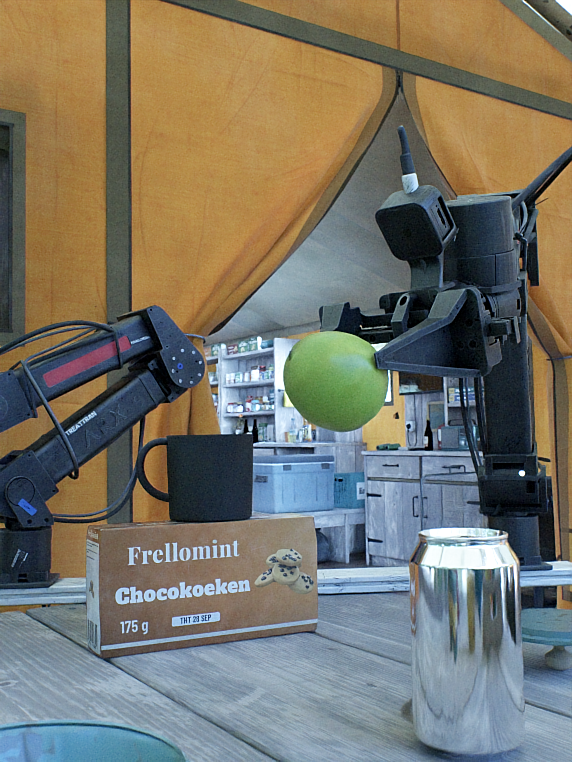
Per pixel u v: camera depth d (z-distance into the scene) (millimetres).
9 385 963
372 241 5781
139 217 2370
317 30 2750
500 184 3229
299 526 811
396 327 615
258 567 788
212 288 2513
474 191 3069
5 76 2186
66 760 292
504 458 1009
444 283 643
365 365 539
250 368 8594
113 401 1044
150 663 704
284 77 2672
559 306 3371
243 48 2592
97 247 2293
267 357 8321
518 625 490
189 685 640
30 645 777
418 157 4523
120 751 287
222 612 769
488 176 3184
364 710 575
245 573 782
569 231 3387
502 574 483
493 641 477
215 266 2543
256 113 2608
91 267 2280
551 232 3340
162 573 746
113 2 2362
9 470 955
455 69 3088
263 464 6189
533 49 3339
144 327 1077
